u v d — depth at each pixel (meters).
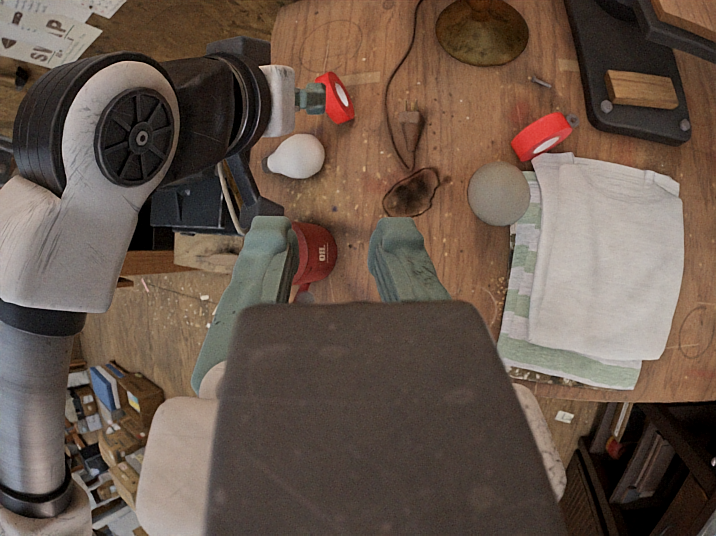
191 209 0.687
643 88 0.202
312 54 0.404
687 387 0.220
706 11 0.059
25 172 0.071
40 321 0.068
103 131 0.069
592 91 0.243
